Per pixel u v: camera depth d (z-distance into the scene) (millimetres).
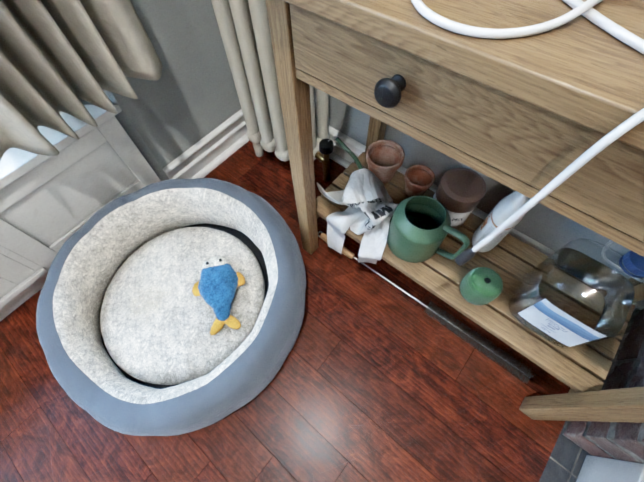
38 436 825
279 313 751
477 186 735
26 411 853
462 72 298
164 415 676
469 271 788
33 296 1008
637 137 246
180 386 720
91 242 887
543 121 305
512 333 705
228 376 690
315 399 840
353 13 329
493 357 845
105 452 802
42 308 792
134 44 687
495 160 367
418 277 775
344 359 883
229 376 690
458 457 769
